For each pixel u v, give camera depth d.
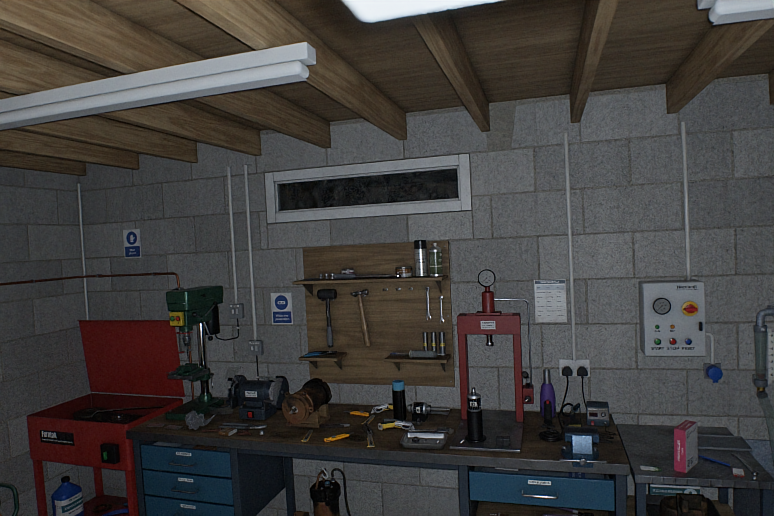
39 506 3.055
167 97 1.546
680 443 2.046
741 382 2.456
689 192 2.482
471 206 2.785
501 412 2.706
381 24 1.665
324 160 3.001
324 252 3.007
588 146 2.602
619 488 2.077
